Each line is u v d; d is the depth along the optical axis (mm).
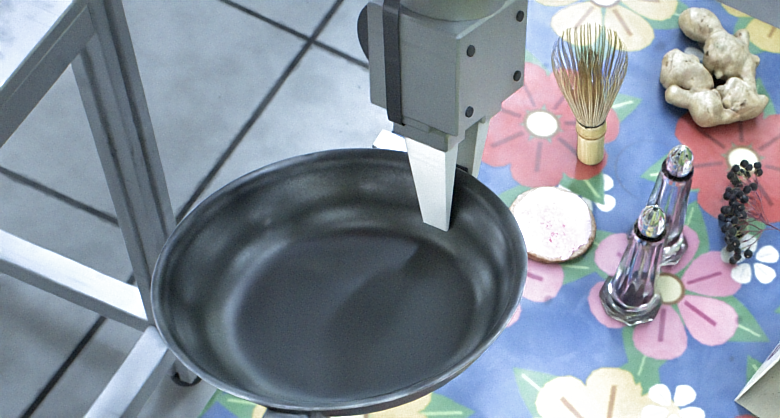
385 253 861
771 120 1213
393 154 865
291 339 816
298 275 848
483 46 774
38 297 1861
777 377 1097
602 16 1235
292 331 820
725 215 1153
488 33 774
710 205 1163
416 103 786
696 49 1235
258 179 853
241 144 2016
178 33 2084
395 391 748
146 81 2038
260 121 2039
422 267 854
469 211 856
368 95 2090
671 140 1187
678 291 1120
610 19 1235
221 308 828
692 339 1102
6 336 1830
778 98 1225
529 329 1083
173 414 1816
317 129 2049
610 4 1243
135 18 2084
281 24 2122
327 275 848
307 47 2111
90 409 1654
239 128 2028
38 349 1828
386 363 805
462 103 777
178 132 2008
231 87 2057
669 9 1251
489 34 775
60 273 1727
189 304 813
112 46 1297
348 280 845
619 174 1162
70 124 1986
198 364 760
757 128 1207
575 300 1101
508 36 795
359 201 875
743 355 1102
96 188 1947
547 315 1091
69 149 1968
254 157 2010
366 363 805
